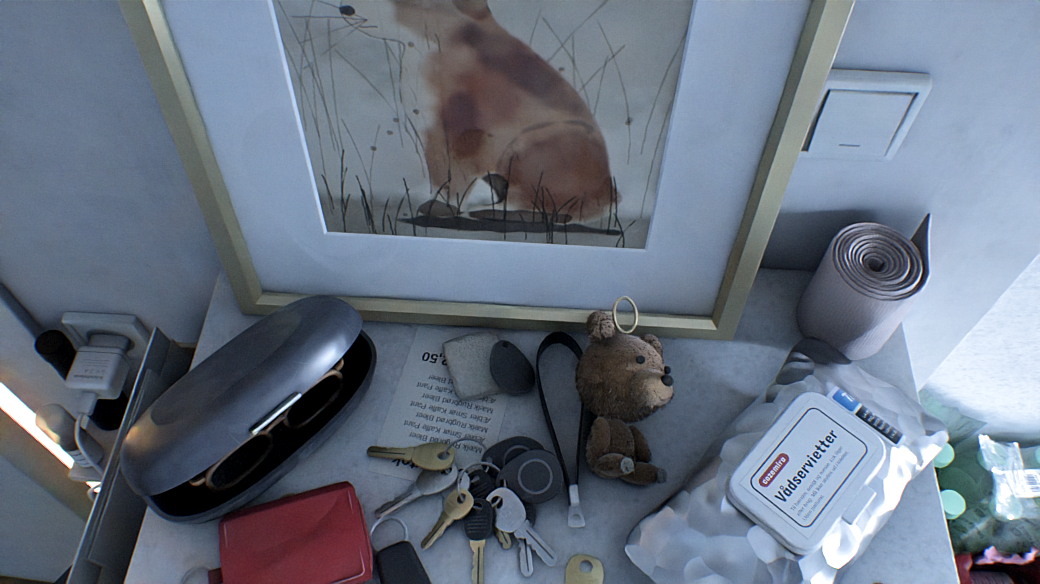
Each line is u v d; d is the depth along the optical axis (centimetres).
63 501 100.7
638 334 59.8
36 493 98.1
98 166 58.4
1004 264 62.2
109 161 57.9
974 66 47.3
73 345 80.3
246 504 53.2
